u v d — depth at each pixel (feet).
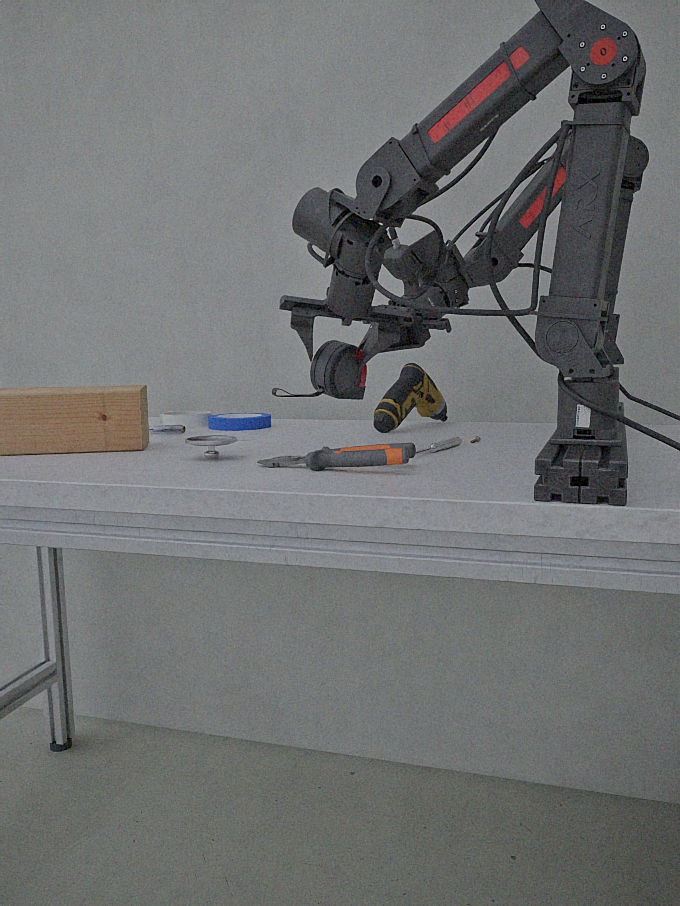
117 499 2.617
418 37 4.612
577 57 2.284
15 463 3.128
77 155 5.399
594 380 2.441
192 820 4.752
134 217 5.342
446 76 4.598
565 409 2.507
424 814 4.777
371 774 5.231
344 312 2.991
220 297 5.243
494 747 5.152
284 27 4.838
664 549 2.144
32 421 3.339
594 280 2.402
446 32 4.561
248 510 2.475
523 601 4.944
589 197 2.372
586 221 2.384
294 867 4.310
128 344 5.507
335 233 2.797
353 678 5.383
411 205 2.784
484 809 4.819
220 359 5.313
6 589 6.171
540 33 2.375
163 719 5.912
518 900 4.028
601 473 2.147
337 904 4.019
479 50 4.522
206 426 4.475
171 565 5.681
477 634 5.068
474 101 2.506
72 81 5.324
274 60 4.888
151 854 4.439
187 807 4.887
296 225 2.899
